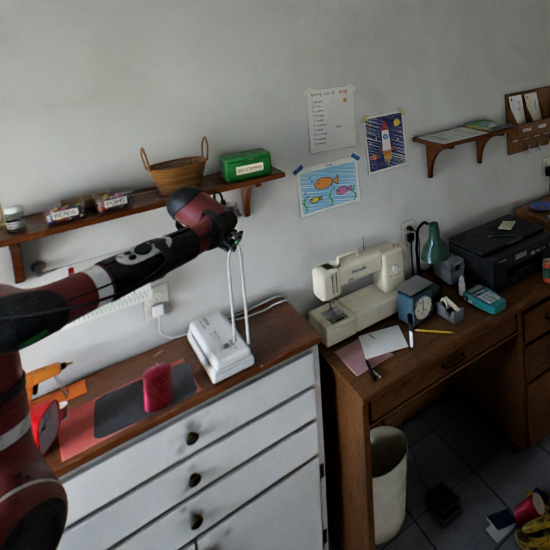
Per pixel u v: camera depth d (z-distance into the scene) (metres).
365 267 2.282
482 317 2.290
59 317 1.131
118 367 1.920
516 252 2.545
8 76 1.723
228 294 2.168
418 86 2.663
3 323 1.078
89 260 1.883
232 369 1.794
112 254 1.919
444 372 2.141
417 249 2.504
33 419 1.566
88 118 1.842
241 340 1.866
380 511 2.180
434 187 2.782
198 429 1.749
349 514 2.093
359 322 2.236
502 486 2.401
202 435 1.759
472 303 2.377
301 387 1.951
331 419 2.143
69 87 1.807
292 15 2.229
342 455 2.092
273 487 1.930
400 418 2.753
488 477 2.445
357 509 2.029
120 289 1.218
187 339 2.032
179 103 1.997
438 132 2.743
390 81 2.555
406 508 2.341
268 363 1.853
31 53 1.748
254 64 2.148
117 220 1.917
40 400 1.808
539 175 3.314
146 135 1.944
